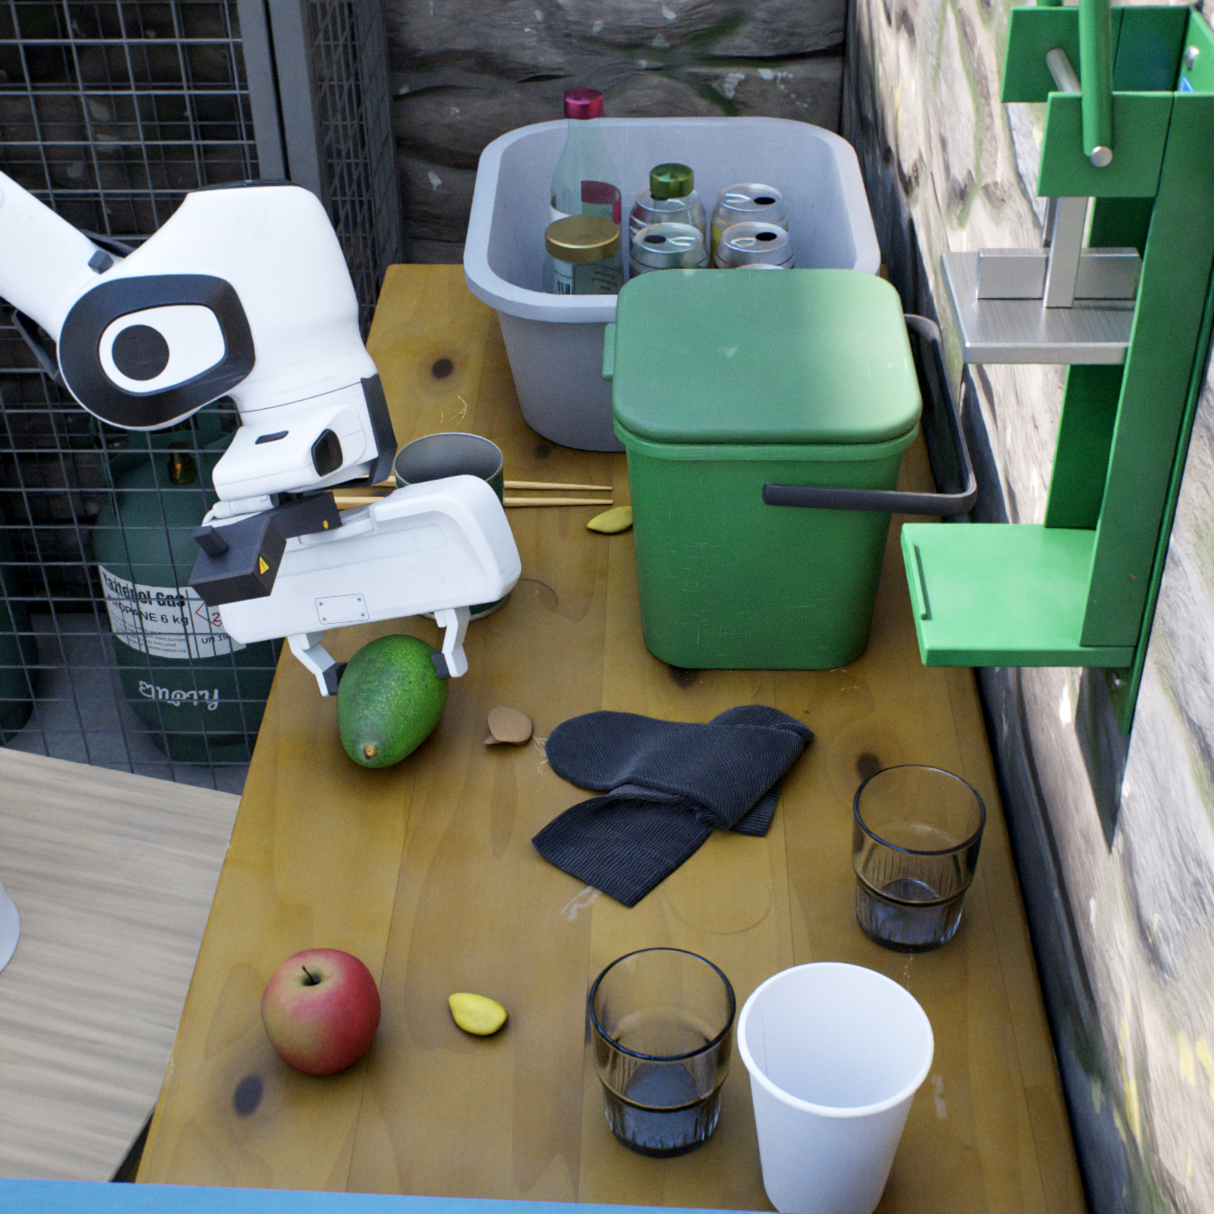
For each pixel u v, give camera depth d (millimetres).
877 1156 853
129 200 2350
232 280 1070
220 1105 957
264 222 1067
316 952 965
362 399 1105
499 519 1128
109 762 2265
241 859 1102
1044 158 682
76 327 1053
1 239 1137
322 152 1795
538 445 1475
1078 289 763
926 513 1123
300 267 1075
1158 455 757
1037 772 1053
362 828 1122
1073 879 959
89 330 1049
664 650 1236
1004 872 1084
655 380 1151
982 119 1247
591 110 1506
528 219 1623
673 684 1229
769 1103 841
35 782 1416
